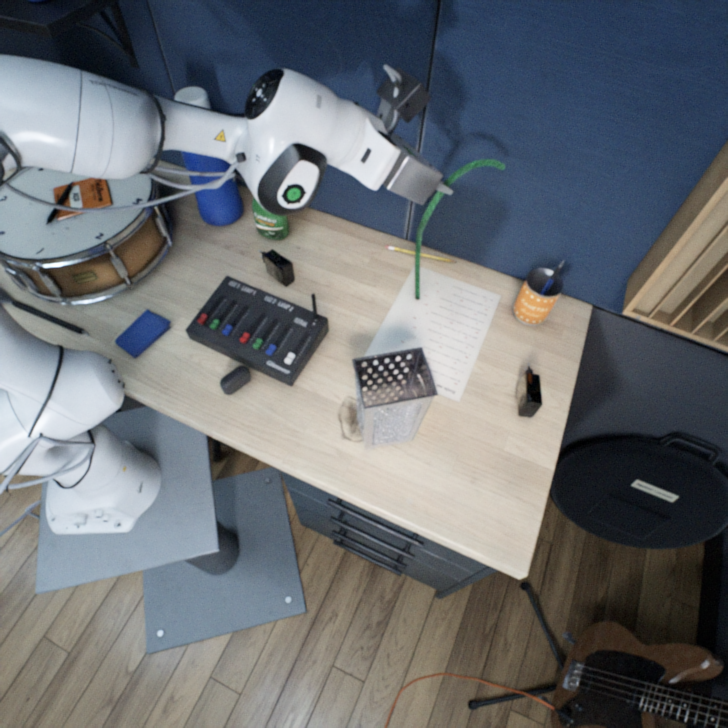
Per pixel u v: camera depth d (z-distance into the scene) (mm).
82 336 957
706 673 921
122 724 1312
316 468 824
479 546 761
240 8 842
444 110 840
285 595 1511
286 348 908
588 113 739
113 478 782
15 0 780
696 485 1284
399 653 1441
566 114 755
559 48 684
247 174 636
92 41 1044
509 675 1414
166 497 907
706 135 687
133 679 1376
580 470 1434
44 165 482
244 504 1665
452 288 1053
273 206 635
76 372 610
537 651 1451
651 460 1294
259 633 1459
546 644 1462
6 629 1428
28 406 582
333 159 638
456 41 739
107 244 909
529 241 987
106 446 742
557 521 1675
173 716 1330
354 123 610
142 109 501
